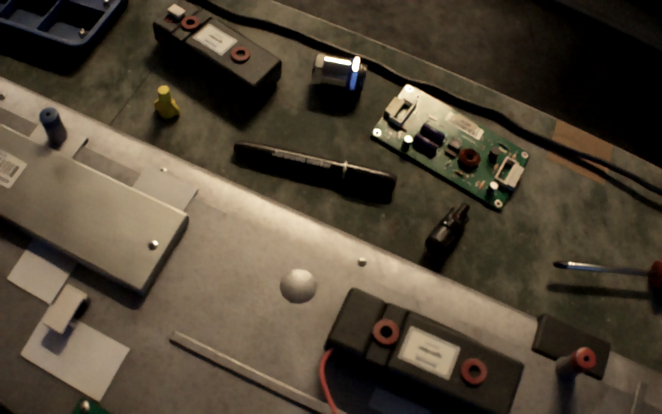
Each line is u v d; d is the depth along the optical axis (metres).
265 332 0.402
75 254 0.401
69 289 0.388
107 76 0.540
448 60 1.621
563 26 1.737
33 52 0.546
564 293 0.486
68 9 0.567
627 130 1.582
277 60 0.526
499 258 0.495
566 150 0.544
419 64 0.579
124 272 0.399
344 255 0.449
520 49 1.670
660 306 0.489
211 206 0.440
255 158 0.510
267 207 0.461
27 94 0.488
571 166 0.544
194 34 0.532
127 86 0.536
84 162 0.446
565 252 0.503
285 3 1.659
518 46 1.675
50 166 0.429
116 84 0.536
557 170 0.540
